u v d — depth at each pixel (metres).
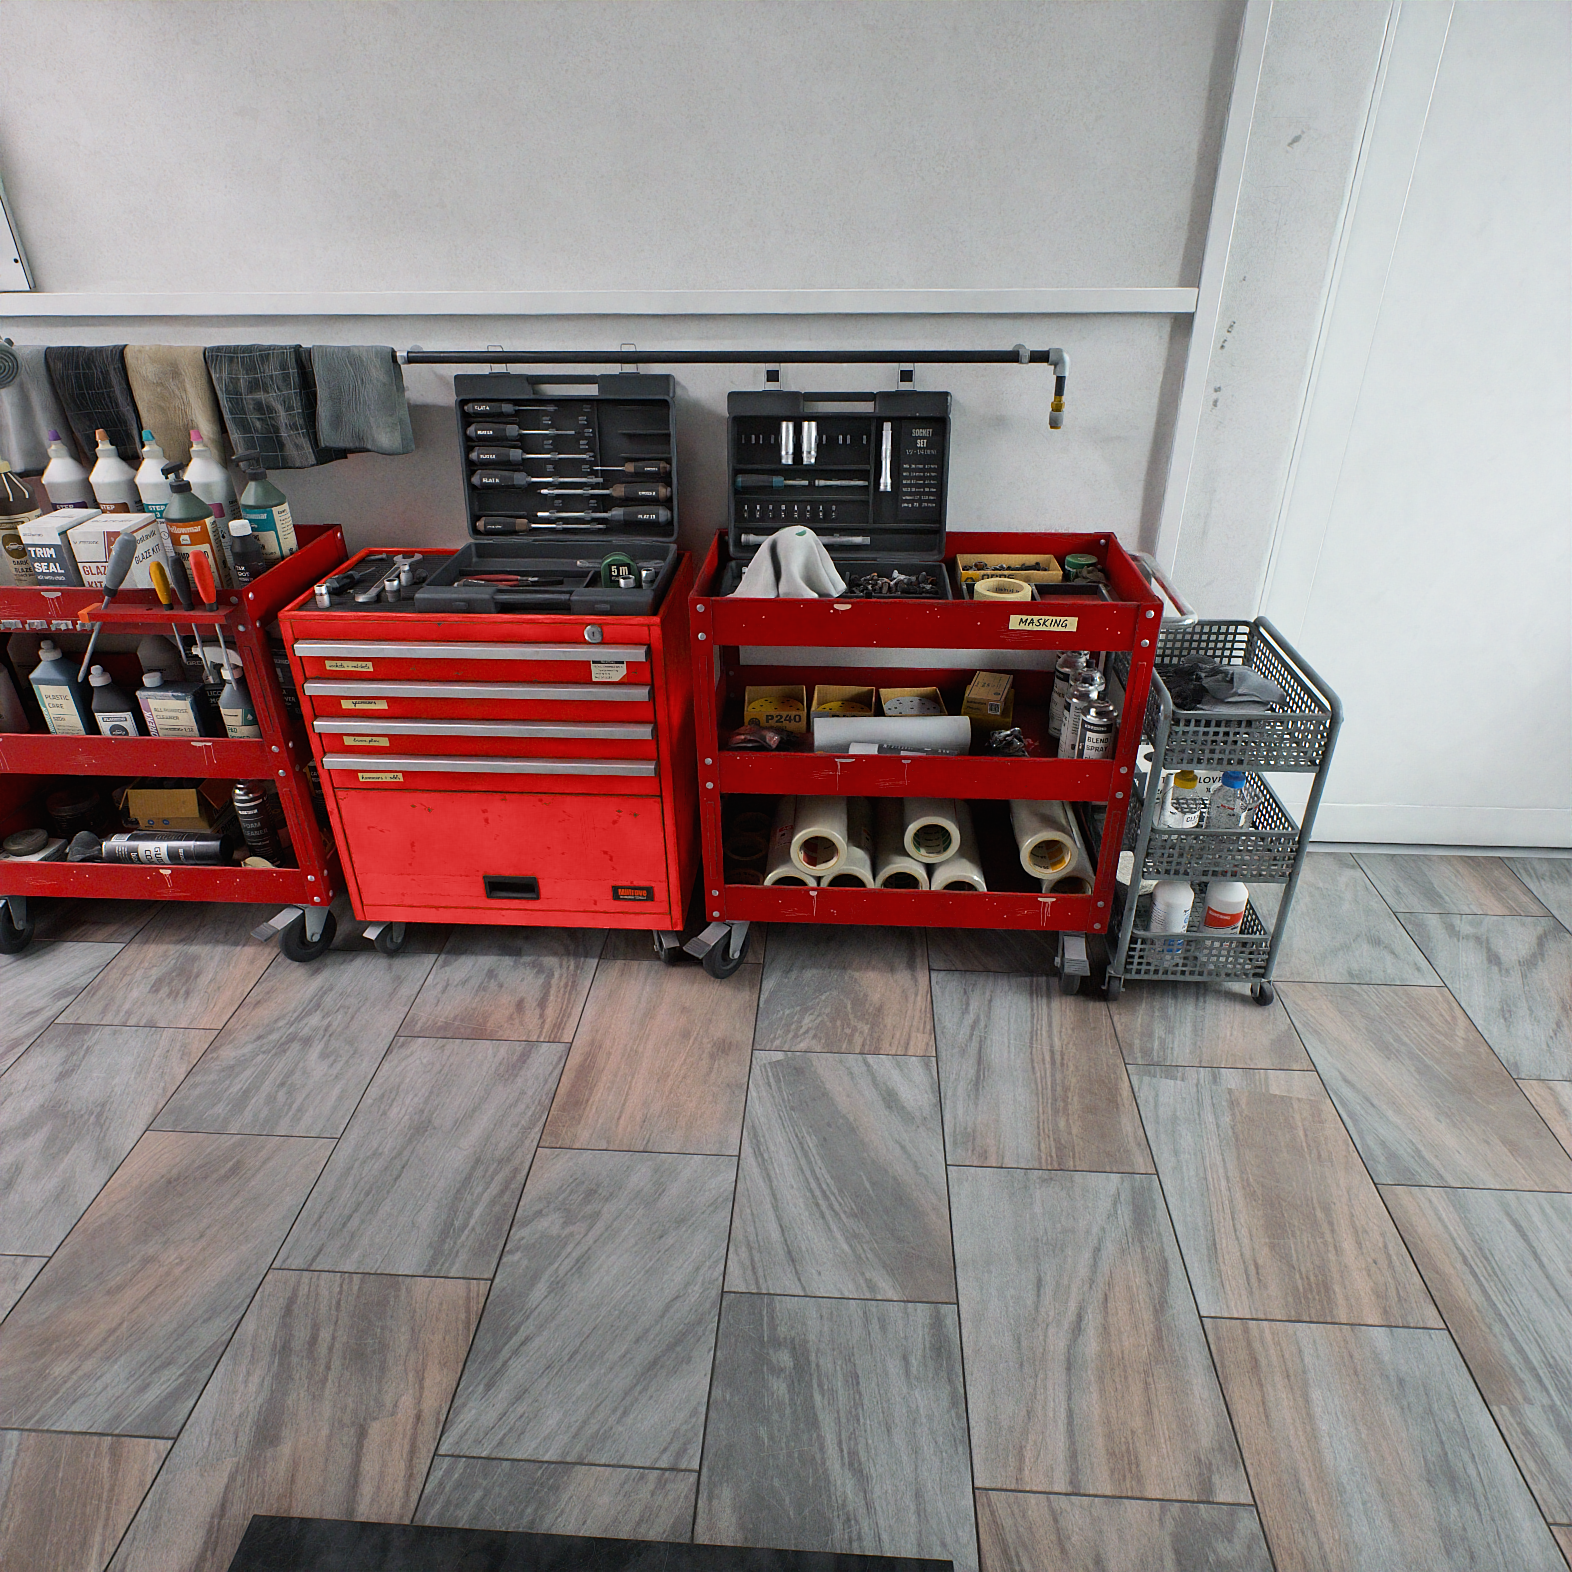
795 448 2.041
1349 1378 1.445
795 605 1.771
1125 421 2.005
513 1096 1.904
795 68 1.765
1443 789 2.490
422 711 1.938
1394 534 2.209
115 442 2.057
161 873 2.147
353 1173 1.760
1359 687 2.379
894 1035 2.030
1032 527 2.115
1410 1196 1.700
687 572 2.098
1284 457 2.019
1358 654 2.341
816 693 2.236
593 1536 1.268
